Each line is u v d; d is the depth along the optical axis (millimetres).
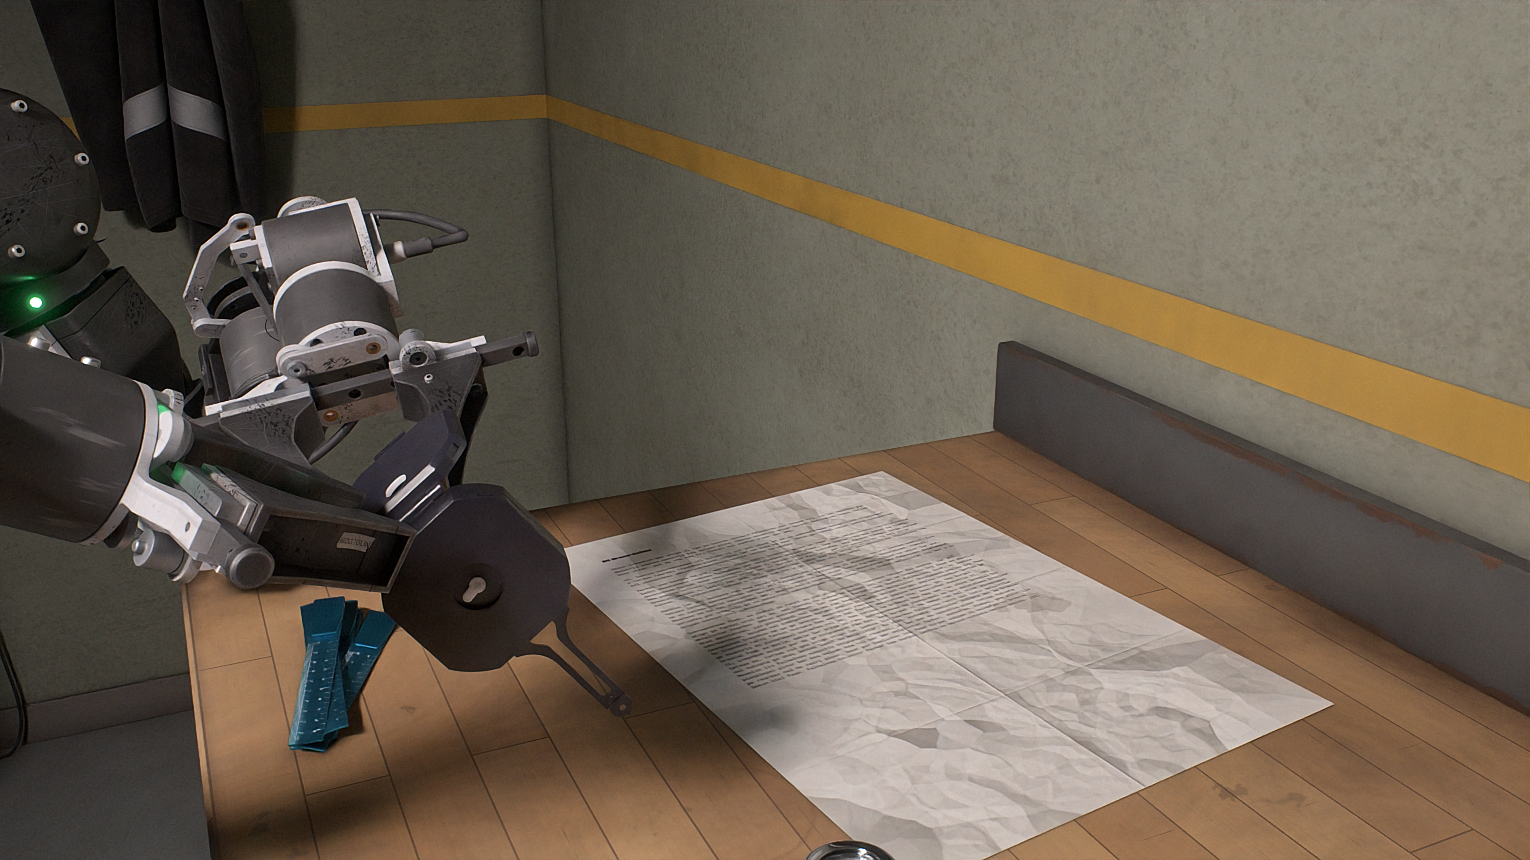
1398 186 784
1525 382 728
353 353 634
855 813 652
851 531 969
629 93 1975
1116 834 636
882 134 1320
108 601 2324
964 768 687
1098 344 1060
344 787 675
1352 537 824
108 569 2308
